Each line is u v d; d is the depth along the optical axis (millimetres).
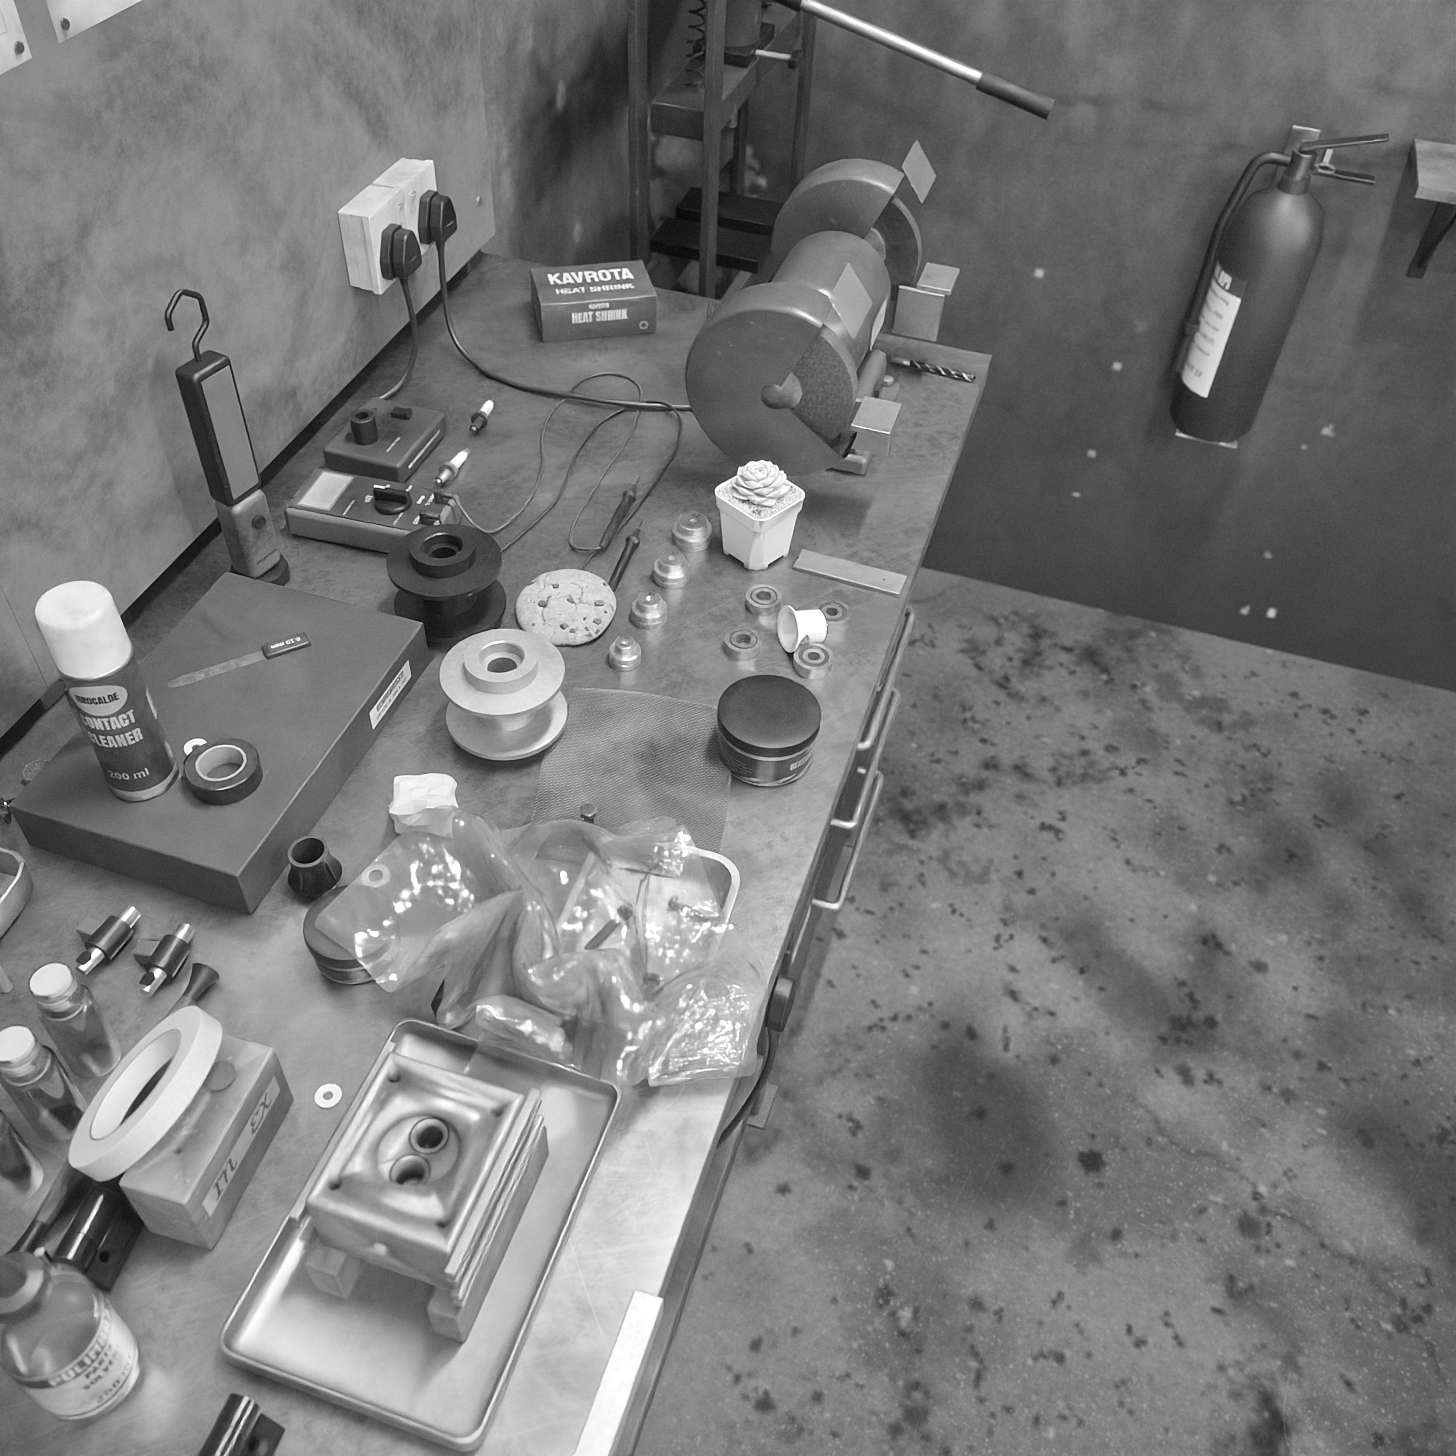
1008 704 2495
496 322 1630
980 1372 1670
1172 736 2455
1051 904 2178
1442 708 2538
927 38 2056
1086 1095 1942
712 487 1417
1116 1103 1935
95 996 962
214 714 1090
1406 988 2095
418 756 1135
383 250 1386
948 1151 1872
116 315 1092
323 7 1253
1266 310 2026
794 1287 1732
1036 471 2522
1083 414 2411
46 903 1015
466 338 1601
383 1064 818
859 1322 1705
